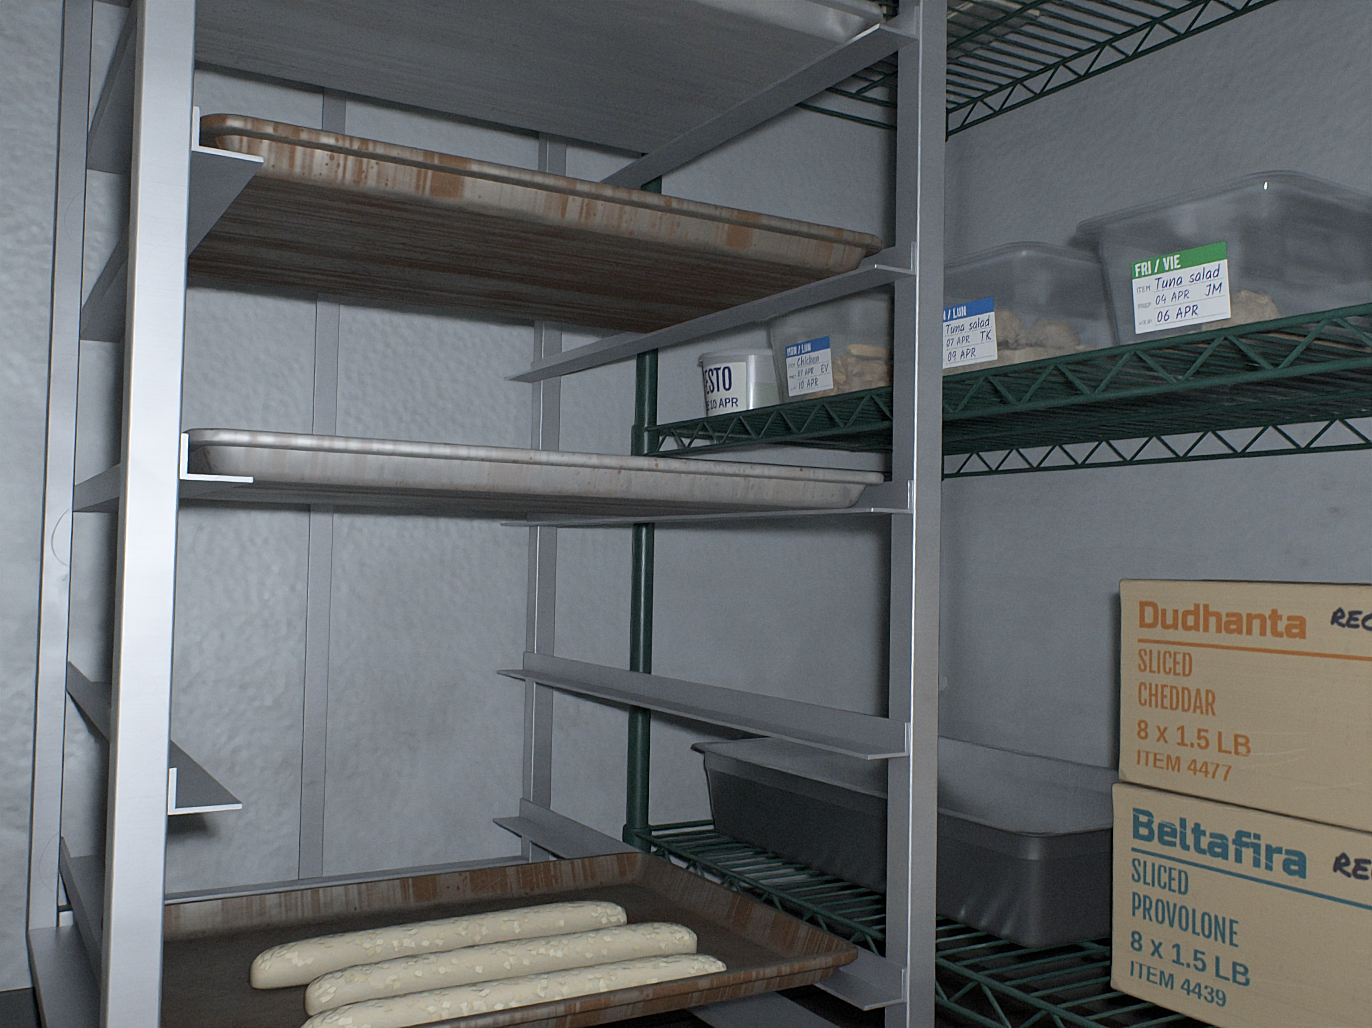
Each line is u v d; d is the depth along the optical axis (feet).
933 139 2.857
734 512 3.190
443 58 3.039
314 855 4.247
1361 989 2.489
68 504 3.830
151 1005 1.986
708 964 2.727
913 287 2.834
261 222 2.530
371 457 2.260
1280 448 4.136
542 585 4.619
